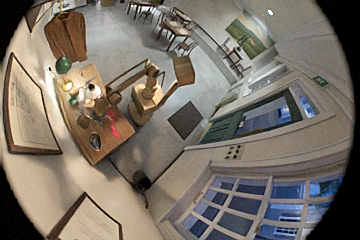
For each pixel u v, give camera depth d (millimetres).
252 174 671
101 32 2053
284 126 681
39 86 277
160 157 1856
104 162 1048
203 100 2938
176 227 576
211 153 1336
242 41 3608
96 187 441
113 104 571
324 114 286
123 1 2946
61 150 313
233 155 978
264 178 557
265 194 439
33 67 227
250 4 1960
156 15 3734
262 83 2283
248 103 1779
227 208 565
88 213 195
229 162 917
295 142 465
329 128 209
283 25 1158
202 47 4123
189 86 2855
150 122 1998
